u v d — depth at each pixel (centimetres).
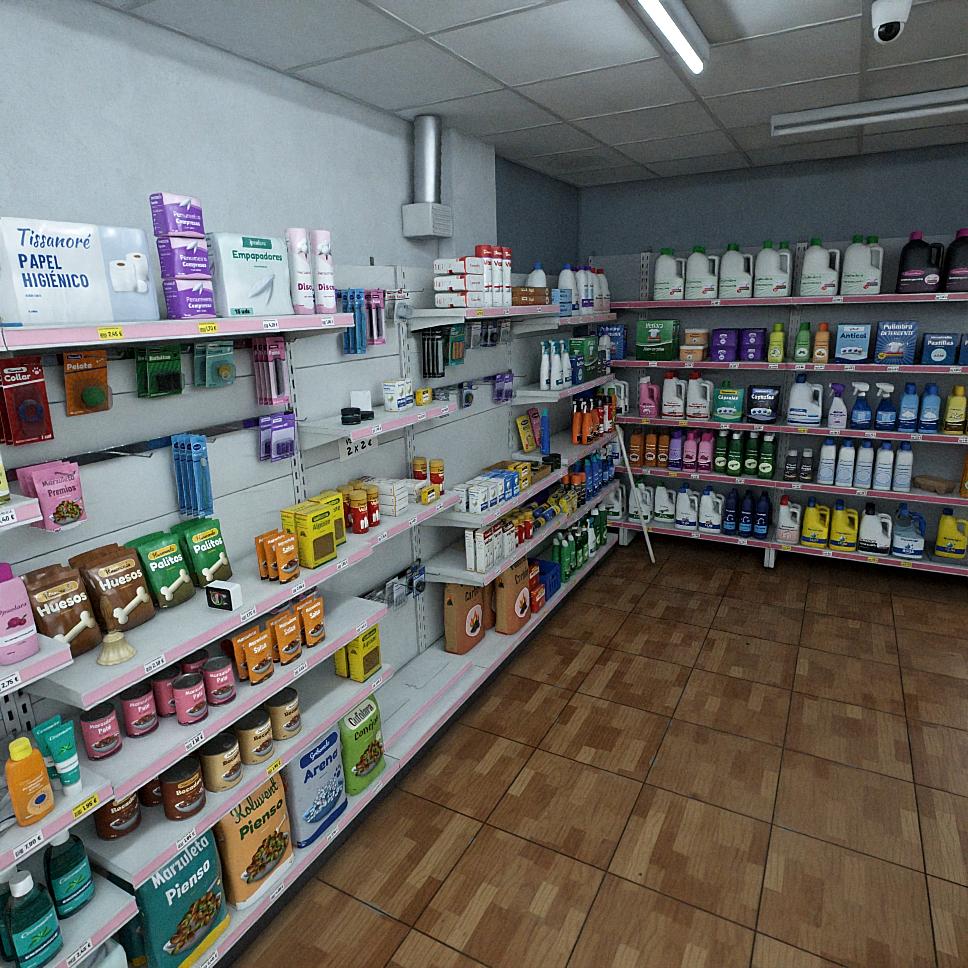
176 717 167.4
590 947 185.8
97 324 135.1
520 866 213.2
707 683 310.9
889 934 187.0
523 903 200.0
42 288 127.6
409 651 310.7
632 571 441.1
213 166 208.7
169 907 161.7
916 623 361.2
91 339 134.4
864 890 201.0
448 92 256.3
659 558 461.7
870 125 326.5
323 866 215.3
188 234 153.3
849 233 403.9
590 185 470.9
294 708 195.2
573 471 414.3
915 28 207.1
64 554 163.8
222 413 201.6
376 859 217.5
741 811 233.2
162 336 148.2
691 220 445.1
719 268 419.2
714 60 230.2
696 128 322.3
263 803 187.0
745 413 444.3
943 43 220.5
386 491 253.2
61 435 160.4
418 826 230.7
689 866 211.3
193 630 166.4
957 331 384.9
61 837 142.9
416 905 200.4
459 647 314.5
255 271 171.1
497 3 181.5
